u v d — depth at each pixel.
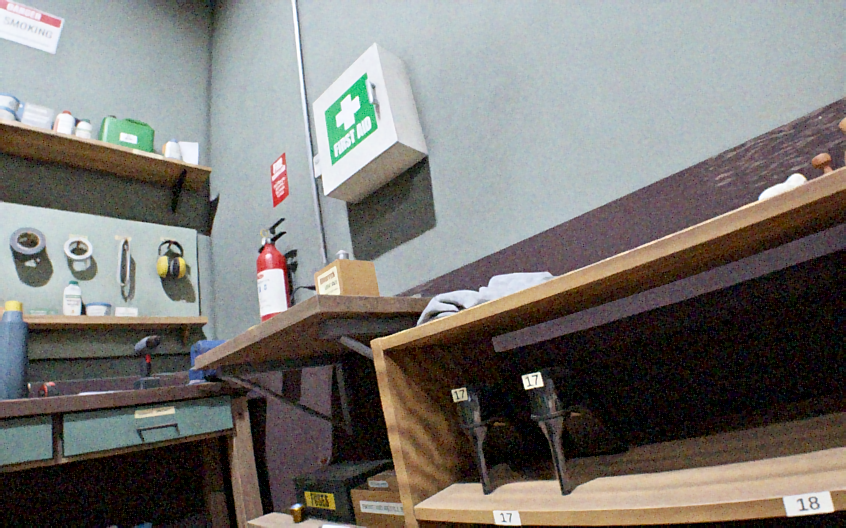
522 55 0.858
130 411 1.072
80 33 1.725
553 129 0.796
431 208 0.993
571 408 0.446
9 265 1.246
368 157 0.989
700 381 0.580
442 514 0.472
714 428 0.489
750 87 0.565
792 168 0.520
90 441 0.964
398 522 0.619
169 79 2.064
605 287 0.449
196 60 2.250
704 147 0.609
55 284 1.351
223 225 1.860
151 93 1.951
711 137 0.602
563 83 0.788
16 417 0.874
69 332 1.338
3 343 0.896
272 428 1.394
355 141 1.031
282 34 1.677
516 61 0.867
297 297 1.356
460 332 0.557
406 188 1.057
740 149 0.570
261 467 1.431
